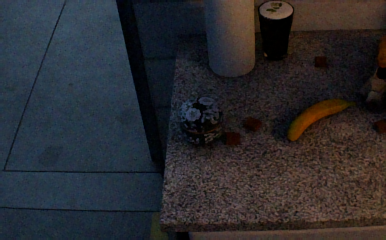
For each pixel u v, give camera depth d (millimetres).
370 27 1390
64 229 2032
